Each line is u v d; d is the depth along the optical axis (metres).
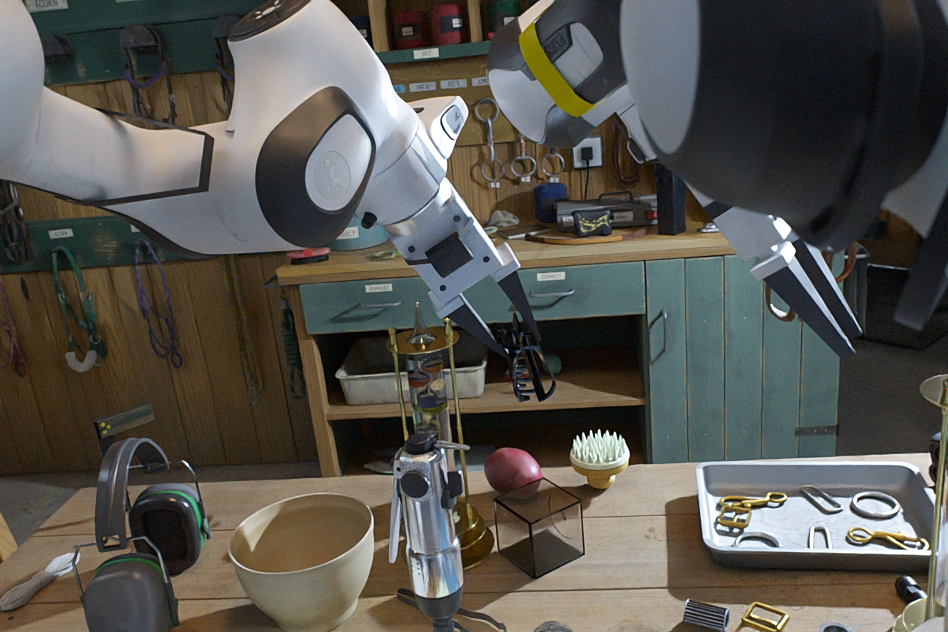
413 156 0.646
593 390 2.495
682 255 2.236
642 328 2.347
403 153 0.639
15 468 3.250
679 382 2.357
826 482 1.117
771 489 1.125
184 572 1.079
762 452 2.405
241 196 0.549
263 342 2.979
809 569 0.963
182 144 0.594
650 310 2.296
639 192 2.688
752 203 0.229
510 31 0.580
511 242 2.395
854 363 3.511
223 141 0.563
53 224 2.881
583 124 0.589
